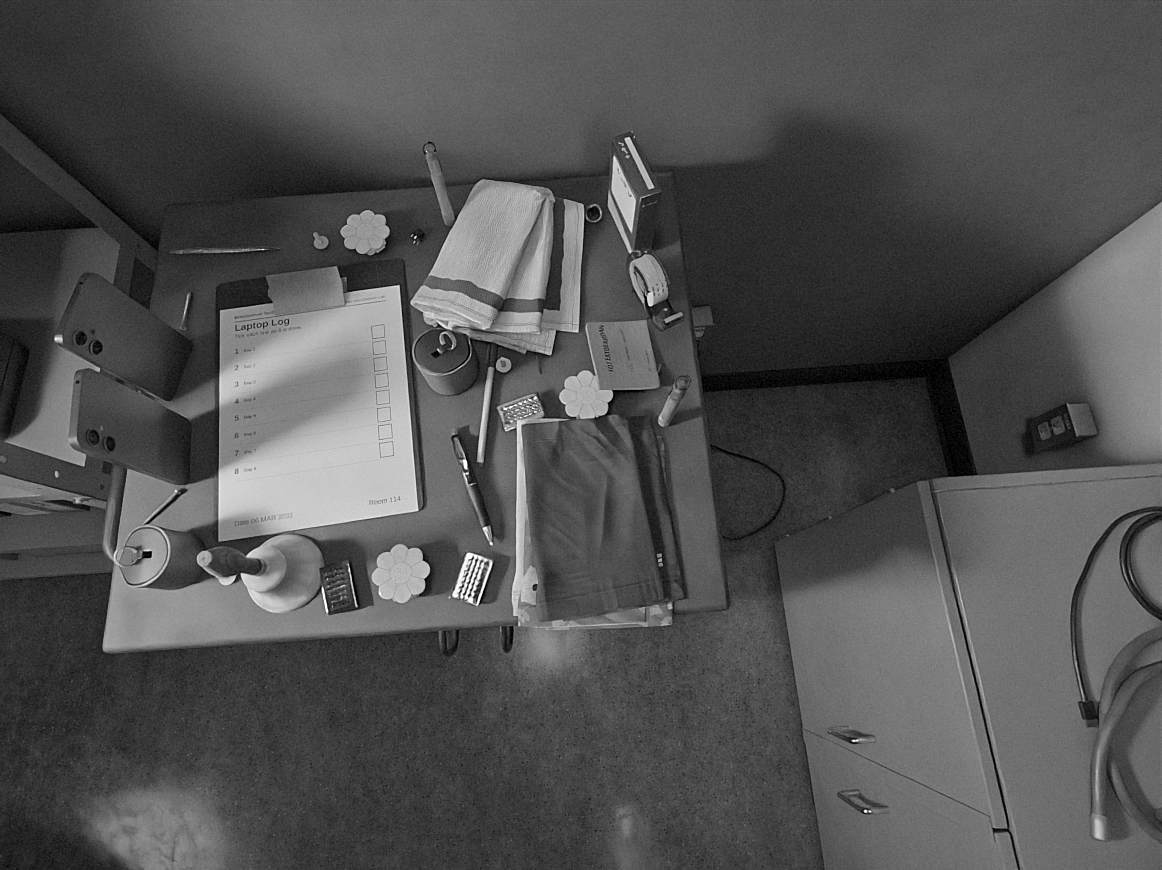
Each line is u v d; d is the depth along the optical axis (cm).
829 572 128.8
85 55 69.3
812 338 154.9
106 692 161.1
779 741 156.1
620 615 66.5
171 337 72.8
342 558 69.2
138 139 81.0
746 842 150.0
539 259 76.5
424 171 90.1
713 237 110.7
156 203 92.8
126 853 150.7
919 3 70.0
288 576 64.6
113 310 64.1
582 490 69.8
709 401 181.7
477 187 78.9
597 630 164.1
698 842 150.1
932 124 87.9
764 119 84.9
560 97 79.1
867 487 174.0
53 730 158.6
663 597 66.7
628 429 71.4
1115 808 80.9
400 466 71.8
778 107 83.1
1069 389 132.3
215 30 67.5
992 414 156.9
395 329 76.7
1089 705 83.7
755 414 180.4
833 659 129.7
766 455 176.9
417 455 72.2
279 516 70.3
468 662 162.2
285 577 64.1
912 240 115.8
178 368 74.8
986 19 72.5
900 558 100.0
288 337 76.6
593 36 71.2
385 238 80.7
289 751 156.7
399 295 78.0
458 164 89.2
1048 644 86.6
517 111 80.8
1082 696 84.2
